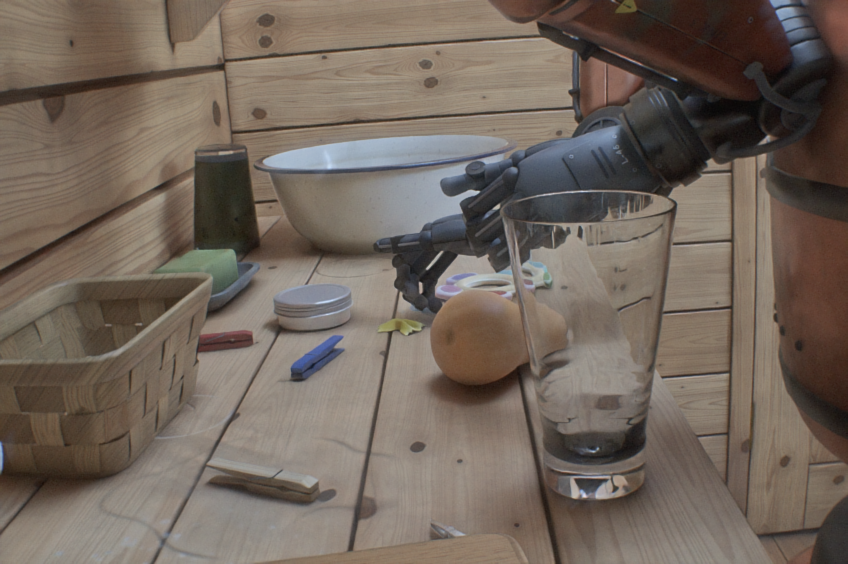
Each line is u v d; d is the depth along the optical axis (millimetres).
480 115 1500
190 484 527
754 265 1543
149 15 1108
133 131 1036
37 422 521
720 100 525
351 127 1508
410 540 450
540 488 498
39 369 500
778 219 573
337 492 506
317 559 349
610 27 426
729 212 1527
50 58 811
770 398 1612
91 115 909
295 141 1515
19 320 627
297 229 1120
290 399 650
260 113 1505
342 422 603
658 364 1596
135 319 690
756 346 1588
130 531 473
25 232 748
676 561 409
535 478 506
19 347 622
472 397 630
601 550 426
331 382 678
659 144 531
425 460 539
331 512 484
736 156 529
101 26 943
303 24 1468
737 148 529
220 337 769
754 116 523
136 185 1038
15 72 738
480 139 1238
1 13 712
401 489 505
